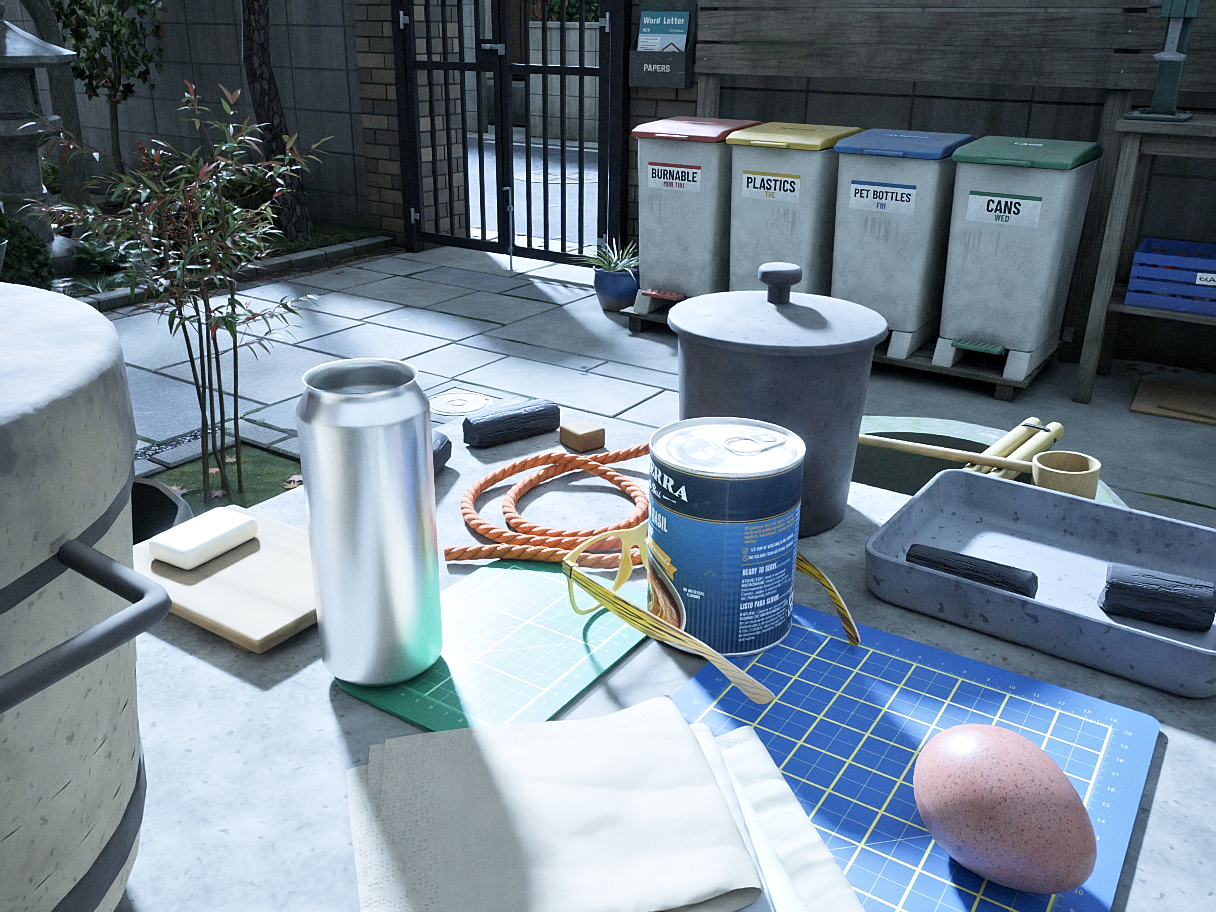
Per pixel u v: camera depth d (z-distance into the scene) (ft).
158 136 19.894
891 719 1.769
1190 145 9.001
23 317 1.225
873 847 1.491
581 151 14.086
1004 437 3.958
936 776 1.414
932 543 2.382
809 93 12.707
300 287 14.155
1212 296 9.356
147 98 19.725
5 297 1.312
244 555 2.188
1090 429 9.469
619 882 1.340
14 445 0.927
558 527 2.462
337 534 1.698
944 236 10.723
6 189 13.986
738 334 2.240
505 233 15.210
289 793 1.601
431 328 12.333
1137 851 1.511
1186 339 11.267
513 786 1.528
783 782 1.567
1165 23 9.899
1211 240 10.853
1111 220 9.489
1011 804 1.343
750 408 2.281
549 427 3.012
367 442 1.635
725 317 2.322
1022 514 2.458
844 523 2.502
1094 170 10.257
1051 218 9.503
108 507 1.099
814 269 11.159
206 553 2.141
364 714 1.786
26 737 1.021
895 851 1.484
